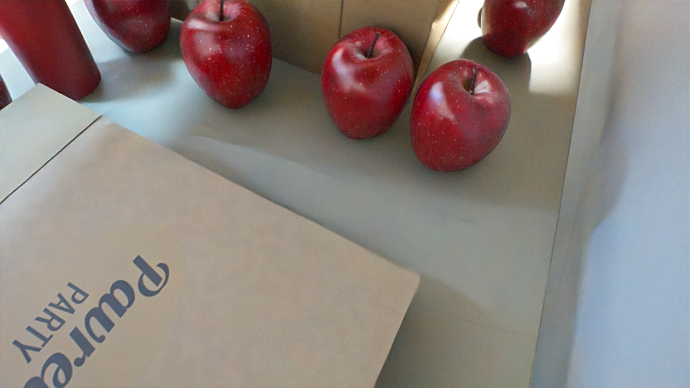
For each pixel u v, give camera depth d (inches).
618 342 10.22
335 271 10.34
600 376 10.38
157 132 14.48
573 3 20.71
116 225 10.60
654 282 9.79
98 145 11.90
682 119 11.40
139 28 14.99
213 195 11.29
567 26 19.60
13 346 8.90
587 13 20.33
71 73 14.13
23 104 12.48
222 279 10.03
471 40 18.45
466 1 20.05
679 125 11.41
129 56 16.41
